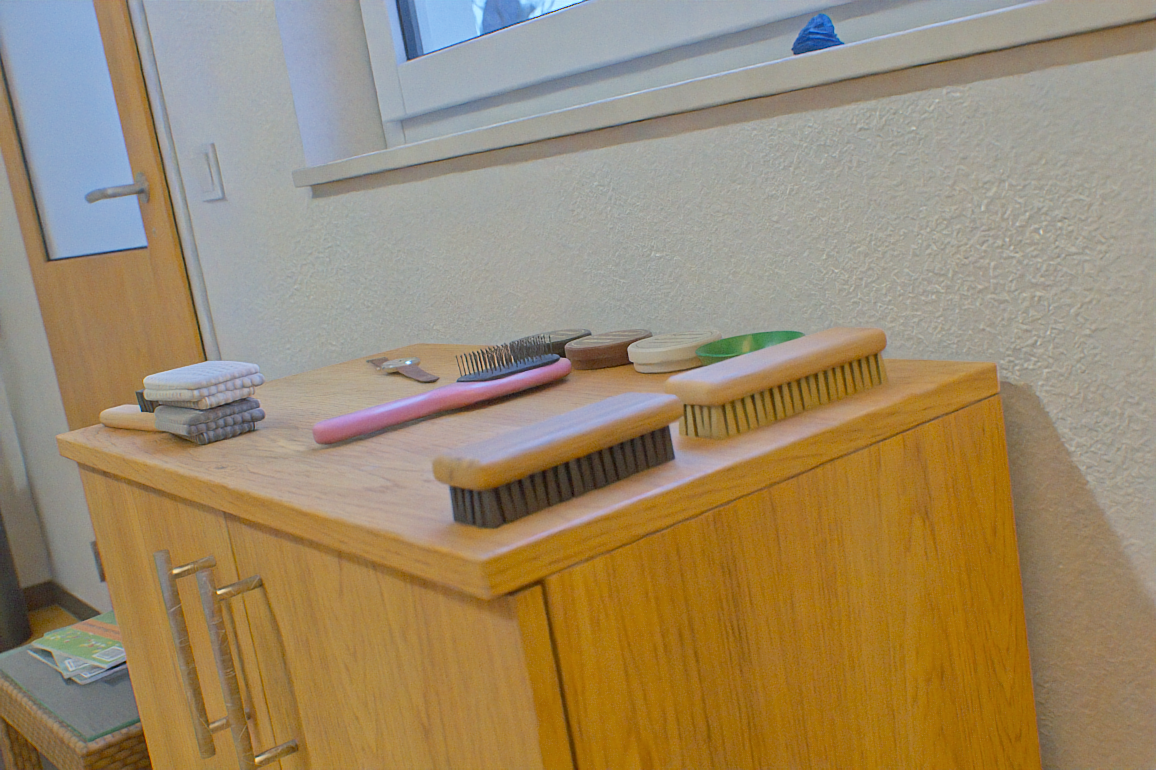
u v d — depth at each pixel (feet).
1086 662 2.871
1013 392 2.855
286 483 2.787
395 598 2.411
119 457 3.534
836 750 2.526
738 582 2.343
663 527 2.227
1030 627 2.973
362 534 2.337
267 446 3.263
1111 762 2.882
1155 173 2.473
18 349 10.628
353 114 5.569
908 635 2.646
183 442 3.540
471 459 2.154
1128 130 2.495
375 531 2.291
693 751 2.293
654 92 3.451
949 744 2.746
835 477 2.490
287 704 3.055
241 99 5.822
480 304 4.585
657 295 3.774
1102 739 2.886
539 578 2.072
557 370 3.397
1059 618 2.901
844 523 2.511
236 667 3.307
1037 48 2.608
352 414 3.135
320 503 2.548
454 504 2.235
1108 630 2.805
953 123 2.812
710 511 2.295
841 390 2.692
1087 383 2.700
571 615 2.114
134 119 6.763
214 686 3.508
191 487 3.082
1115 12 2.377
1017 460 2.890
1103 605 2.800
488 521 2.157
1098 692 2.865
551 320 4.248
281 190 5.711
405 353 4.627
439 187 4.618
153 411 3.808
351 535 2.379
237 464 3.094
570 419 2.339
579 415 2.361
